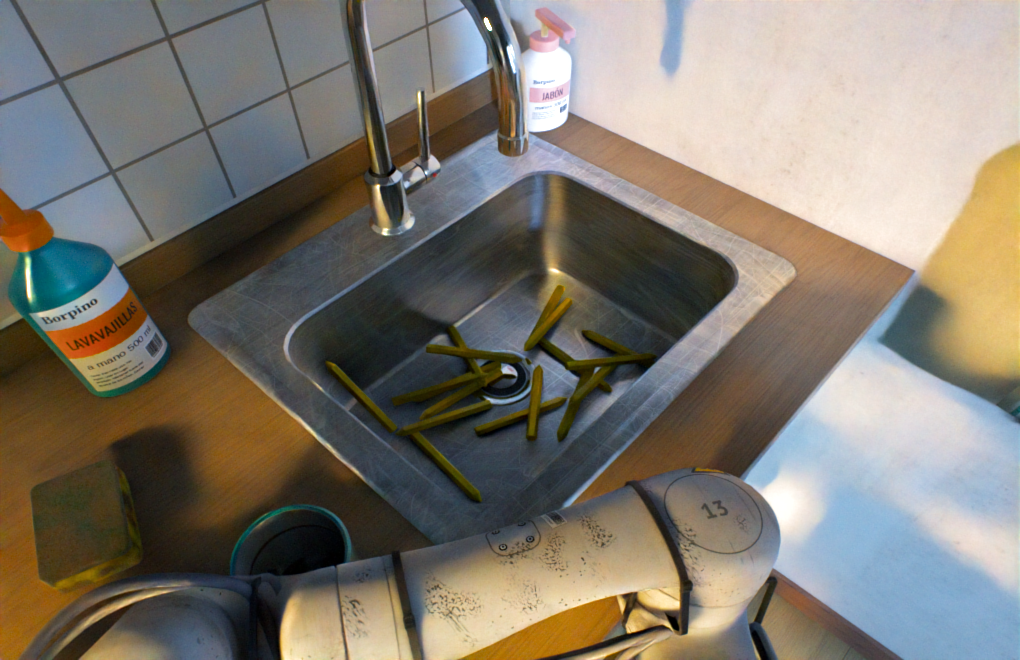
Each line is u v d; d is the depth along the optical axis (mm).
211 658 347
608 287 959
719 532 417
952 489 939
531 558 402
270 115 754
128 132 651
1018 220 671
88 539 547
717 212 841
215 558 569
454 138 944
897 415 924
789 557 1321
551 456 816
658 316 924
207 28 650
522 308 967
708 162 876
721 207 846
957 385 832
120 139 649
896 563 1117
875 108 696
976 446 869
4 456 632
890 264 781
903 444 949
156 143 677
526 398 869
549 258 999
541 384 865
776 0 696
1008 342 755
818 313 735
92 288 582
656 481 447
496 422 834
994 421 829
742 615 460
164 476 617
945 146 674
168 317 739
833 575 1259
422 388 880
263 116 748
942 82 641
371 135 716
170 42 633
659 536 413
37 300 559
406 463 621
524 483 794
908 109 676
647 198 854
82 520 558
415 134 923
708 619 433
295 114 777
